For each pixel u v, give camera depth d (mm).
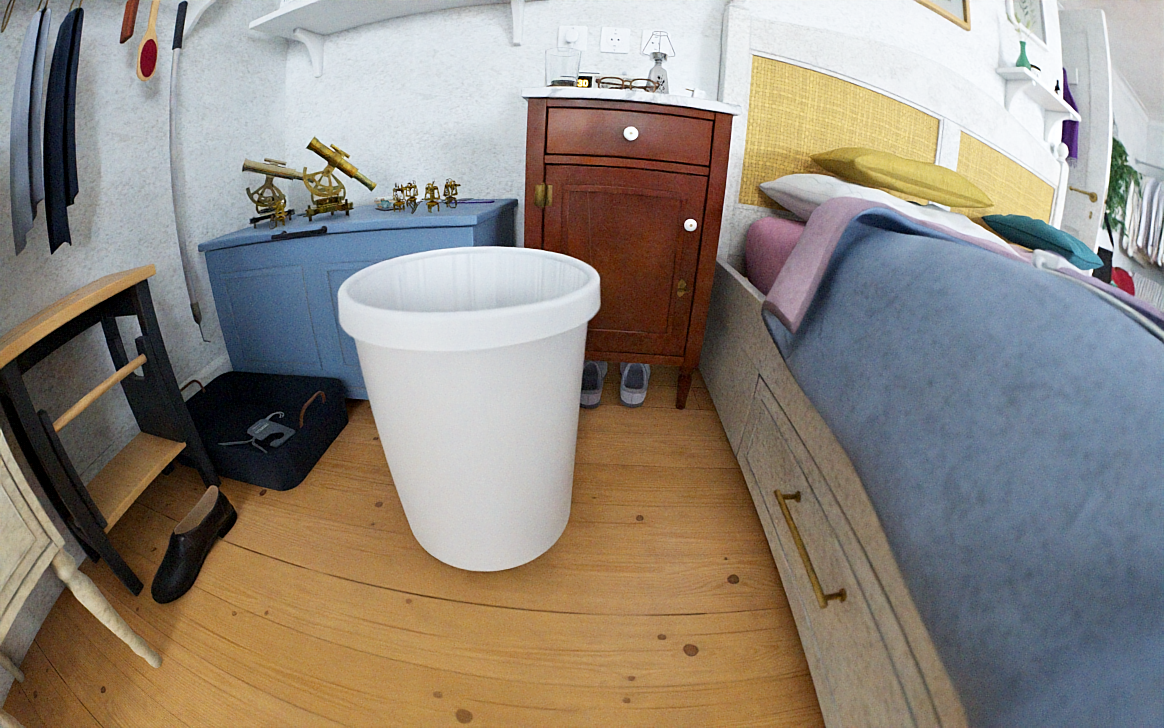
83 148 282
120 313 436
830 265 492
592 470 849
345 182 1102
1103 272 866
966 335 240
